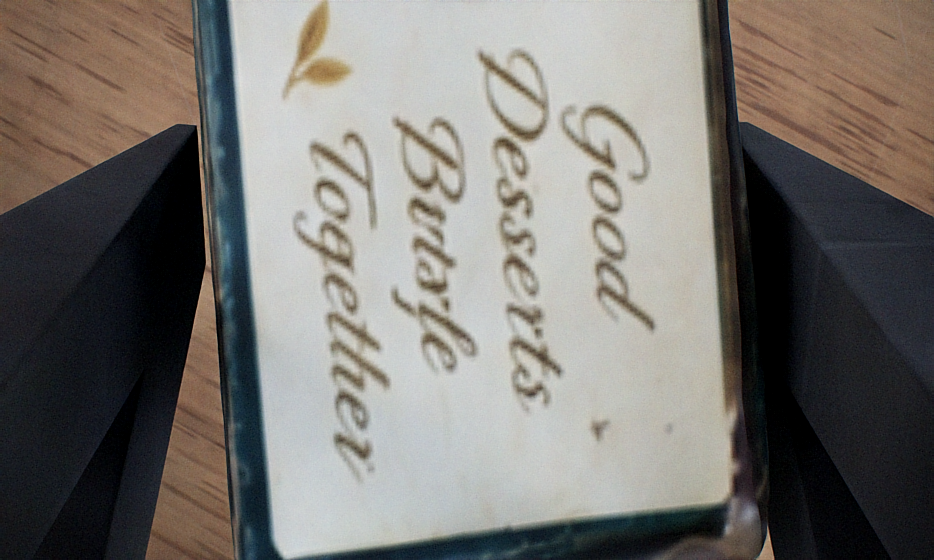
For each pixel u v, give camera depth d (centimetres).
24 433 10.6
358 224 12.3
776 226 12.8
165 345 13.8
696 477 12.4
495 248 12.3
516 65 12.2
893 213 12.3
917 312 10.8
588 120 12.2
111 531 12.6
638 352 12.4
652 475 12.4
